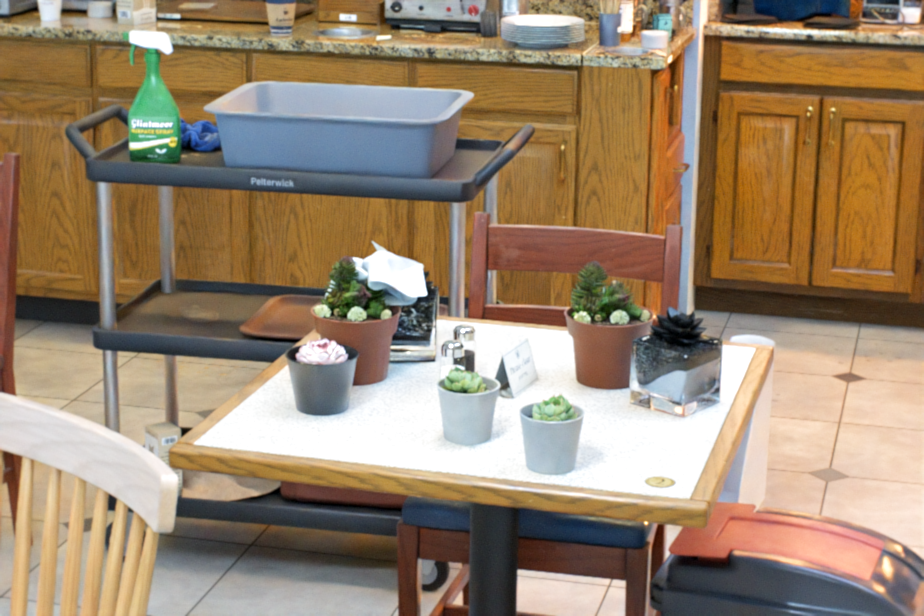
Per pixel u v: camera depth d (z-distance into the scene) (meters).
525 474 2.662
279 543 4.330
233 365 5.565
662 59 5.179
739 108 5.882
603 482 2.637
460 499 2.642
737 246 6.001
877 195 5.849
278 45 5.426
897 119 5.775
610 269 3.580
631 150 5.264
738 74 5.856
